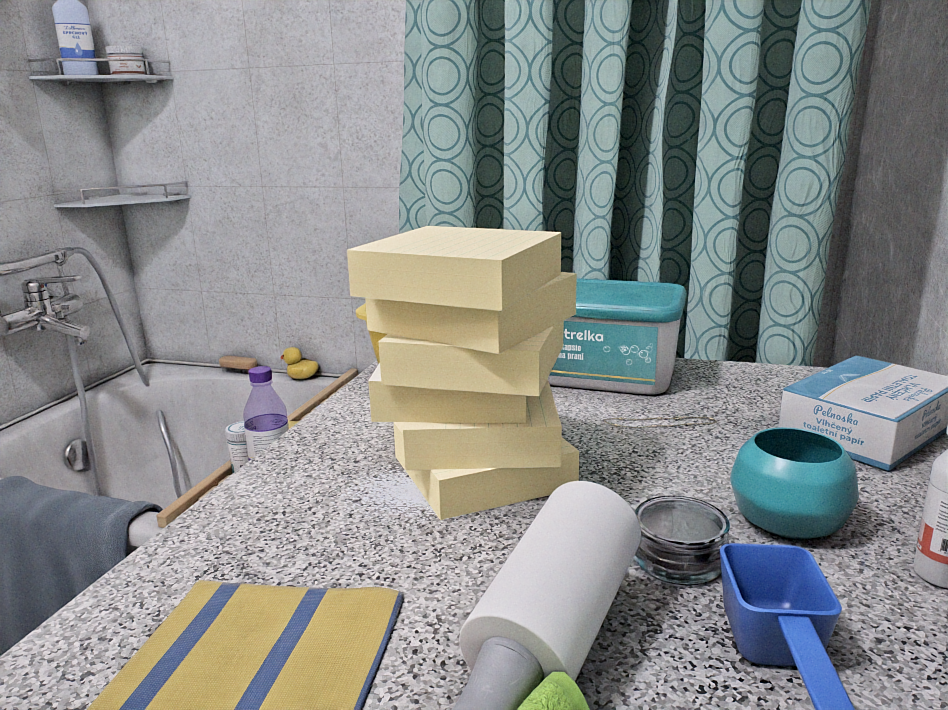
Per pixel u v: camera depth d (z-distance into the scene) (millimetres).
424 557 436
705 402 654
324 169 1608
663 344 650
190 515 488
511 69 805
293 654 356
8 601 1208
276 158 1632
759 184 835
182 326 1845
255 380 1149
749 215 846
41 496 1205
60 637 375
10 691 340
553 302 480
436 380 458
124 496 1706
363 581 415
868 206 1211
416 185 956
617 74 771
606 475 528
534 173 825
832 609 336
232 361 1775
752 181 832
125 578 422
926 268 894
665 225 866
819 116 735
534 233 489
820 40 717
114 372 1799
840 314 1370
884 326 1064
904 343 962
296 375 1711
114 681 340
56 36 1571
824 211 759
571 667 301
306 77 1555
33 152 1536
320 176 1616
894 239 1043
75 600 404
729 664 346
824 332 1422
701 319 833
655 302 662
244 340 1805
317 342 1748
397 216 1594
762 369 732
